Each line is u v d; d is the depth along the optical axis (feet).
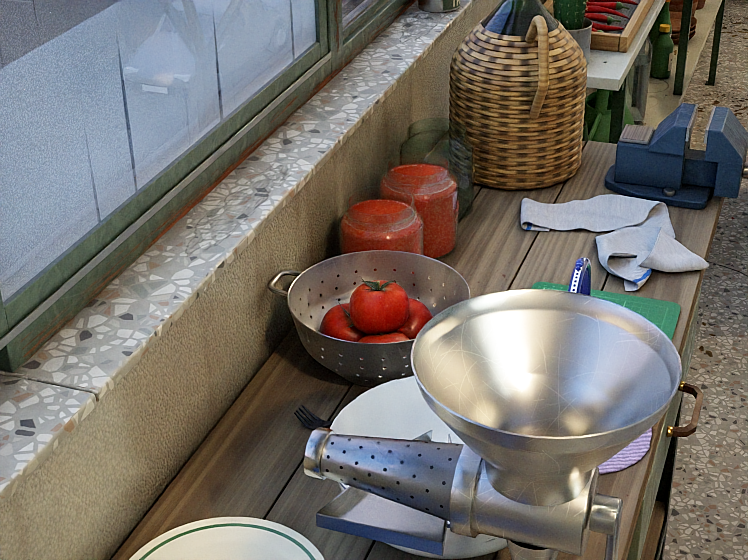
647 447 4.088
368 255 4.707
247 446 4.151
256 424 4.257
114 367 3.402
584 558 3.655
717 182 5.558
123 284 3.797
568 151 5.772
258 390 4.433
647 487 4.126
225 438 4.192
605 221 5.495
